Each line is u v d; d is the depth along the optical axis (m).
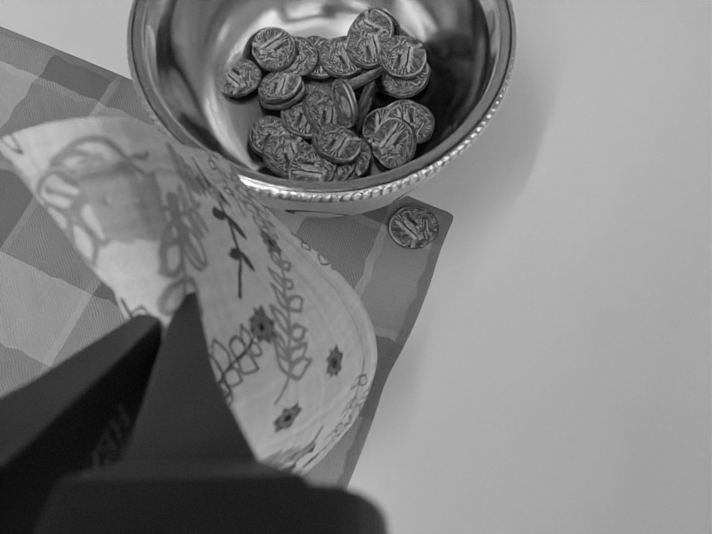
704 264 0.305
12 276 0.300
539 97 0.335
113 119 0.119
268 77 0.319
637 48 0.346
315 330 0.177
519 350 0.291
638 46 0.346
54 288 0.298
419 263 0.304
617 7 0.355
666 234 0.310
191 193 0.146
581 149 0.325
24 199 0.313
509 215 0.313
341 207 0.252
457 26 0.298
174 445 0.075
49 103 0.331
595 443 0.278
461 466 0.274
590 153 0.325
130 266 0.113
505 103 0.334
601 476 0.273
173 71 0.282
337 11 0.329
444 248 0.307
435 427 0.279
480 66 0.281
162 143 0.141
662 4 0.356
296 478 0.051
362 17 0.324
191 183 0.152
